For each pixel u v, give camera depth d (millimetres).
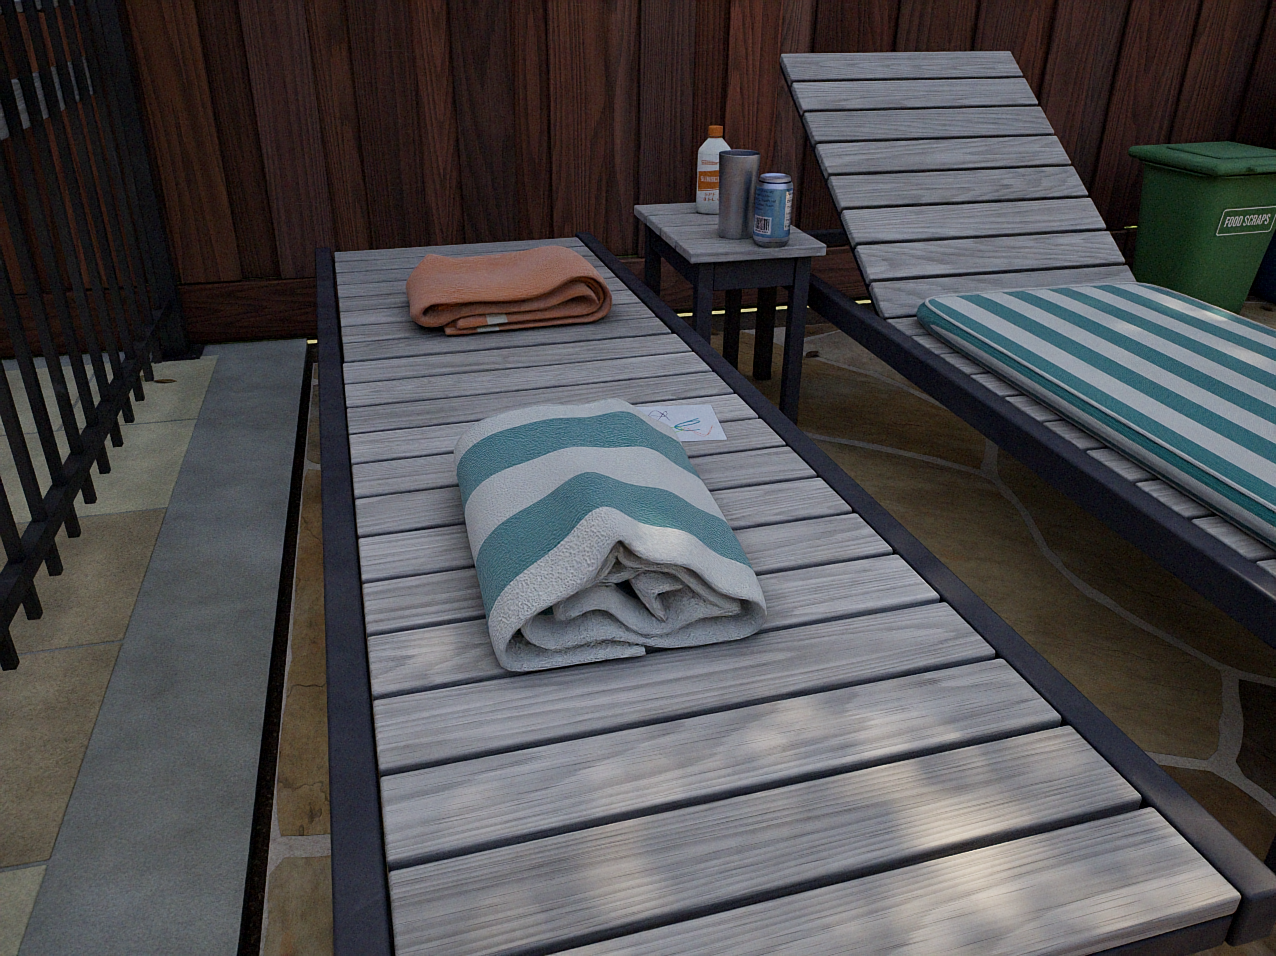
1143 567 1594
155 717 1258
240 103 2311
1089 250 1922
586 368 1531
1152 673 1352
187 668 1346
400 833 705
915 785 750
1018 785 751
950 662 888
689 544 878
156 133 2280
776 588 988
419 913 645
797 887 674
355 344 1622
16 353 1398
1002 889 665
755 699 841
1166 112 2908
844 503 1147
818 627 930
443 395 1430
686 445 1285
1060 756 779
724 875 674
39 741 1214
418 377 1502
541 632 875
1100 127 2878
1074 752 783
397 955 619
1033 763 772
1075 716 821
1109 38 2764
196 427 2051
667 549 863
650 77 2494
